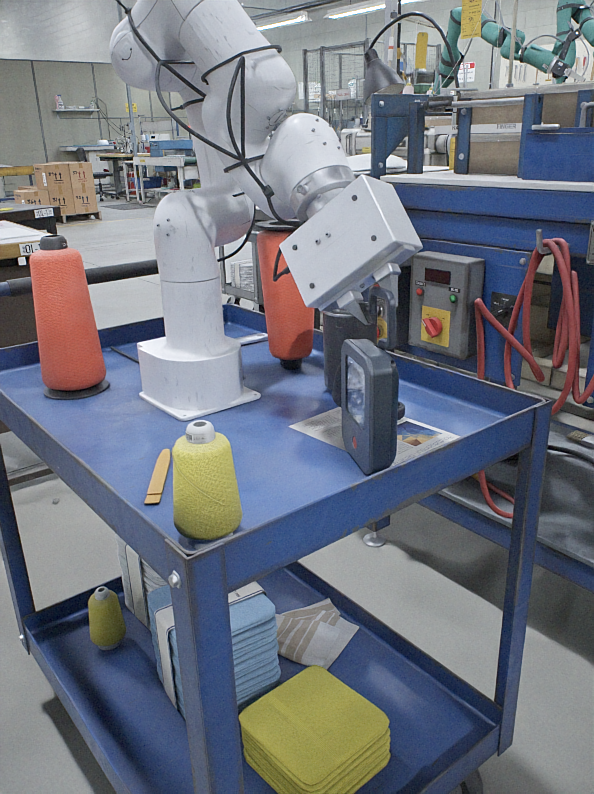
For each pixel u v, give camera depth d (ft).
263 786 3.124
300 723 3.132
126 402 3.154
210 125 2.561
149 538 1.948
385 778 3.146
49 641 4.066
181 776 3.184
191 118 3.050
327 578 5.464
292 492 2.322
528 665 4.525
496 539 4.734
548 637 4.767
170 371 2.942
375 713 3.177
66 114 45.046
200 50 2.453
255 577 1.932
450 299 4.231
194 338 2.941
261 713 3.194
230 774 2.085
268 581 4.555
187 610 1.829
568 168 3.754
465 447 2.416
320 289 2.418
